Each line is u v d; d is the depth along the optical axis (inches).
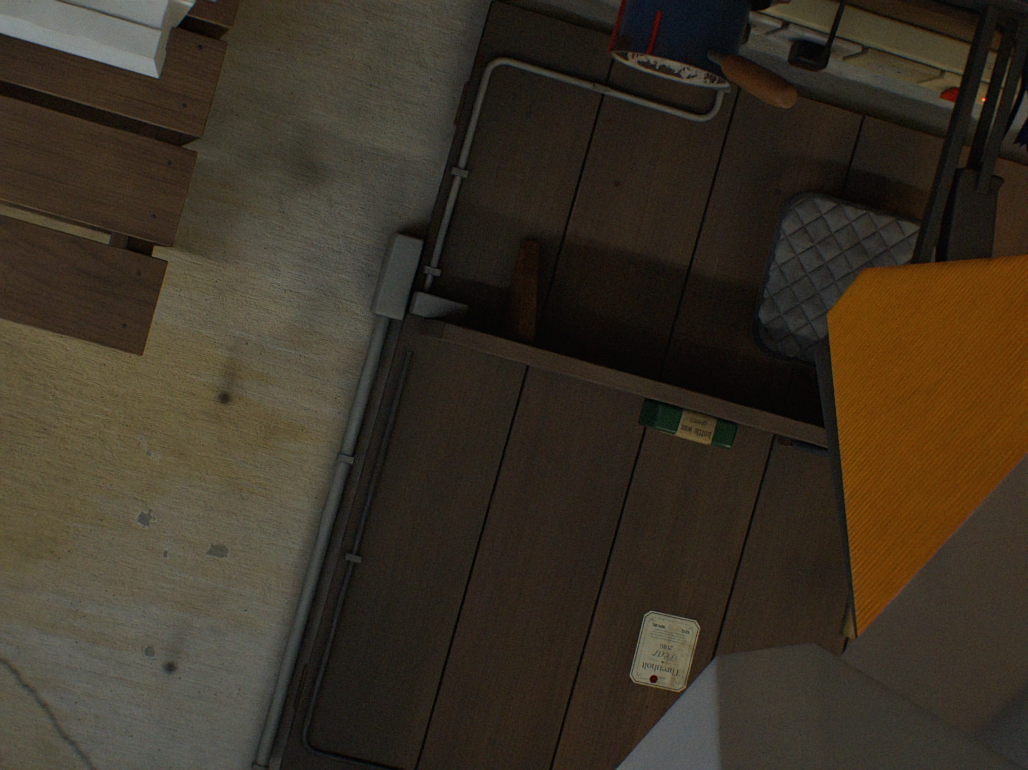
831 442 3.69
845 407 3.62
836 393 3.70
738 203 96.96
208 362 95.00
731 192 96.87
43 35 66.43
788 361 96.17
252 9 94.47
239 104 94.62
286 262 95.35
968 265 3.48
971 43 83.68
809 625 98.66
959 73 92.40
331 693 95.24
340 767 95.50
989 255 83.25
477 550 96.08
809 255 95.84
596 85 95.17
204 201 94.60
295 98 95.01
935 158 98.34
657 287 96.57
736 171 96.85
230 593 95.71
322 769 95.37
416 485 95.31
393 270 94.03
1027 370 3.06
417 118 95.94
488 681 96.36
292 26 94.80
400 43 95.62
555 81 95.27
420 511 95.41
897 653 2.60
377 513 95.10
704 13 78.06
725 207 96.87
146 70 68.57
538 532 96.34
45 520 94.22
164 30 66.54
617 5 97.09
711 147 96.60
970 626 2.47
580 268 95.95
